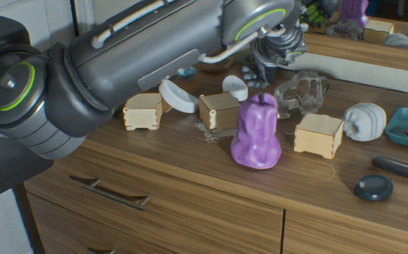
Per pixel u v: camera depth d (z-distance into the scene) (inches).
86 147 36.90
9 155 22.80
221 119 36.31
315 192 29.73
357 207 28.20
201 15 18.03
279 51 28.82
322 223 29.27
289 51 28.59
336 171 31.62
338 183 30.43
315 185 30.37
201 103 37.59
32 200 46.11
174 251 38.02
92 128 19.46
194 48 18.63
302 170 31.90
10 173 23.37
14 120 18.05
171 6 18.07
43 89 18.17
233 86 41.68
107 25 17.92
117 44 18.03
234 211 32.57
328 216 28.30
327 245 29.87
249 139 31.78
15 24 22.41
